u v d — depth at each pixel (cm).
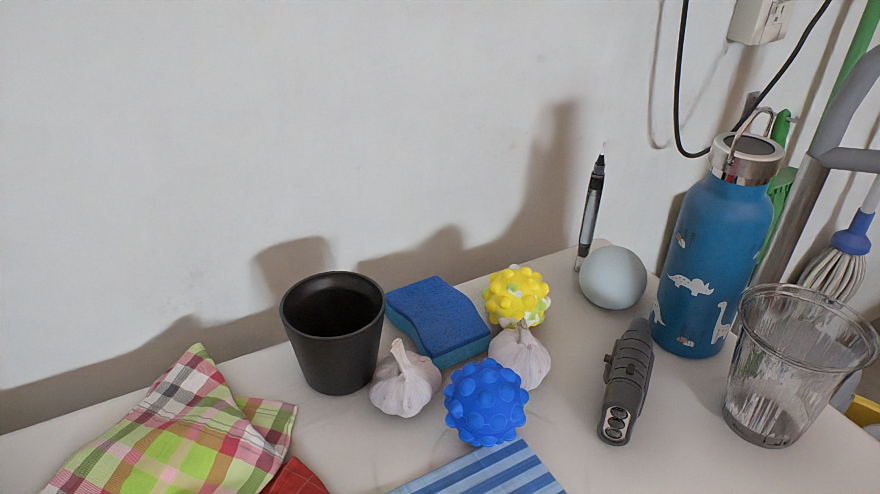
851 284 122.2
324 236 65.2
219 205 57.5
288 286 66.3
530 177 76.0
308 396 53.0
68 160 49.0
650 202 91.3
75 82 46.4
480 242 77.6
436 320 57.3
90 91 47.2
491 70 64.7
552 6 64.3
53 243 51.8
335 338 47.2
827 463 48.3
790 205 78.2
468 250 77.3
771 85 73.1
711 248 50.6
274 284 65.3
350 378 51.3
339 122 59.1
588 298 63.3
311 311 54.1
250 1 49.5
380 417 51.2
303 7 51.8
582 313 62.8
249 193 58.3
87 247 53.4
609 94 75.2
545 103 70.8
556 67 68.8
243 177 57.2
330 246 66.3
